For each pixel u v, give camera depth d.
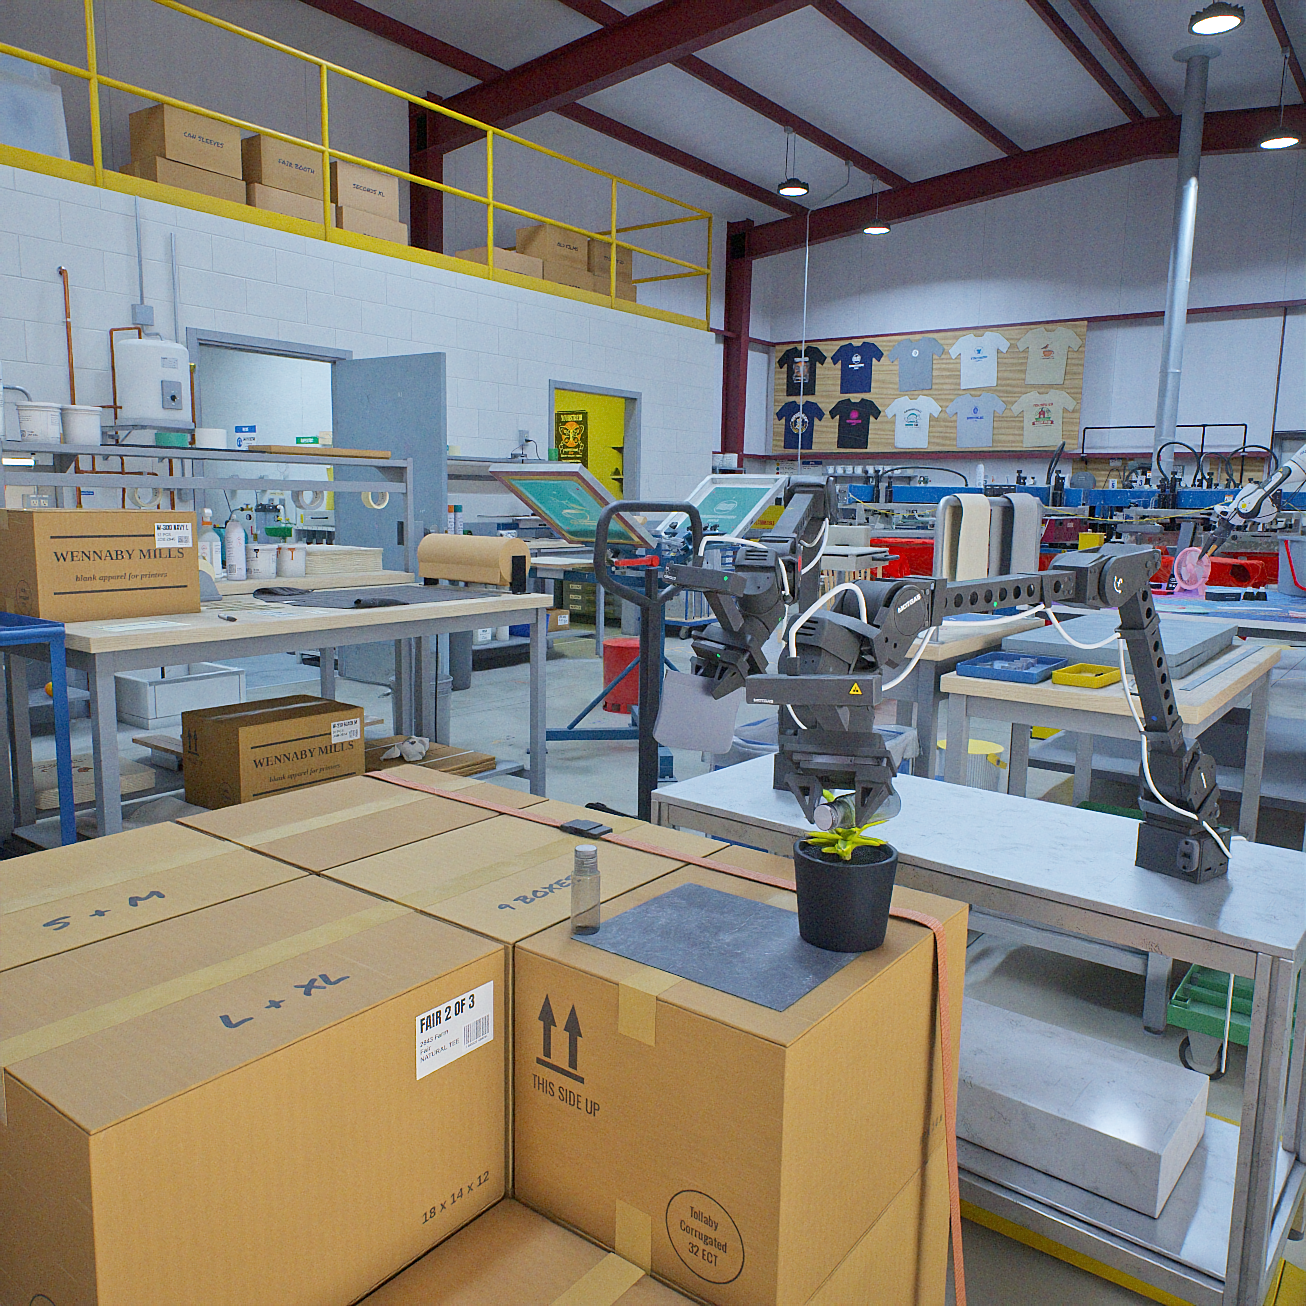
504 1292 1.099
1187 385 13.288
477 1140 1.206
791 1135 1.028
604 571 2.279
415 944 1.206
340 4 8.918
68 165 5.456
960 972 1.364
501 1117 1.234
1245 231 12.753
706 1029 1.058
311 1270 1.038
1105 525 8.489
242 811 1.688
